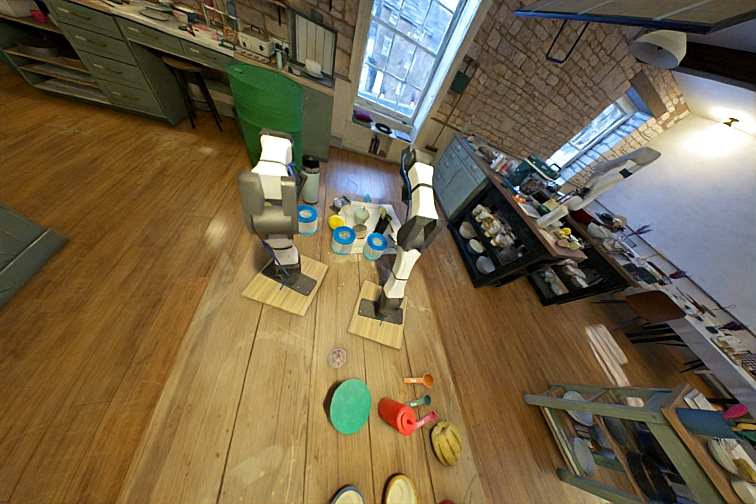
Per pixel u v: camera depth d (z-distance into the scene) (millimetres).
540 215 1773
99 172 1304
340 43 1965
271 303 574
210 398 415
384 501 421
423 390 601
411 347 673
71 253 987
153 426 360
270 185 321
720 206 2991
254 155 1729
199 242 1299
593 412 1140
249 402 436
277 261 463
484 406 1373
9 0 1070
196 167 1669
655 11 813
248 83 1281
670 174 3506
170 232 1262
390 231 1016
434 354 690
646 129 3517
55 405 692
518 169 1900
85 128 1462
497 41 2136
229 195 1628
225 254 618
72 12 1151
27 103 1380
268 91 1309
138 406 783
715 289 2976
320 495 392
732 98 2355
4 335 731
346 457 443
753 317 2652
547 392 1524
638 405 1998
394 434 505
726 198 2944
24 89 1439
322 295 663
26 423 638
